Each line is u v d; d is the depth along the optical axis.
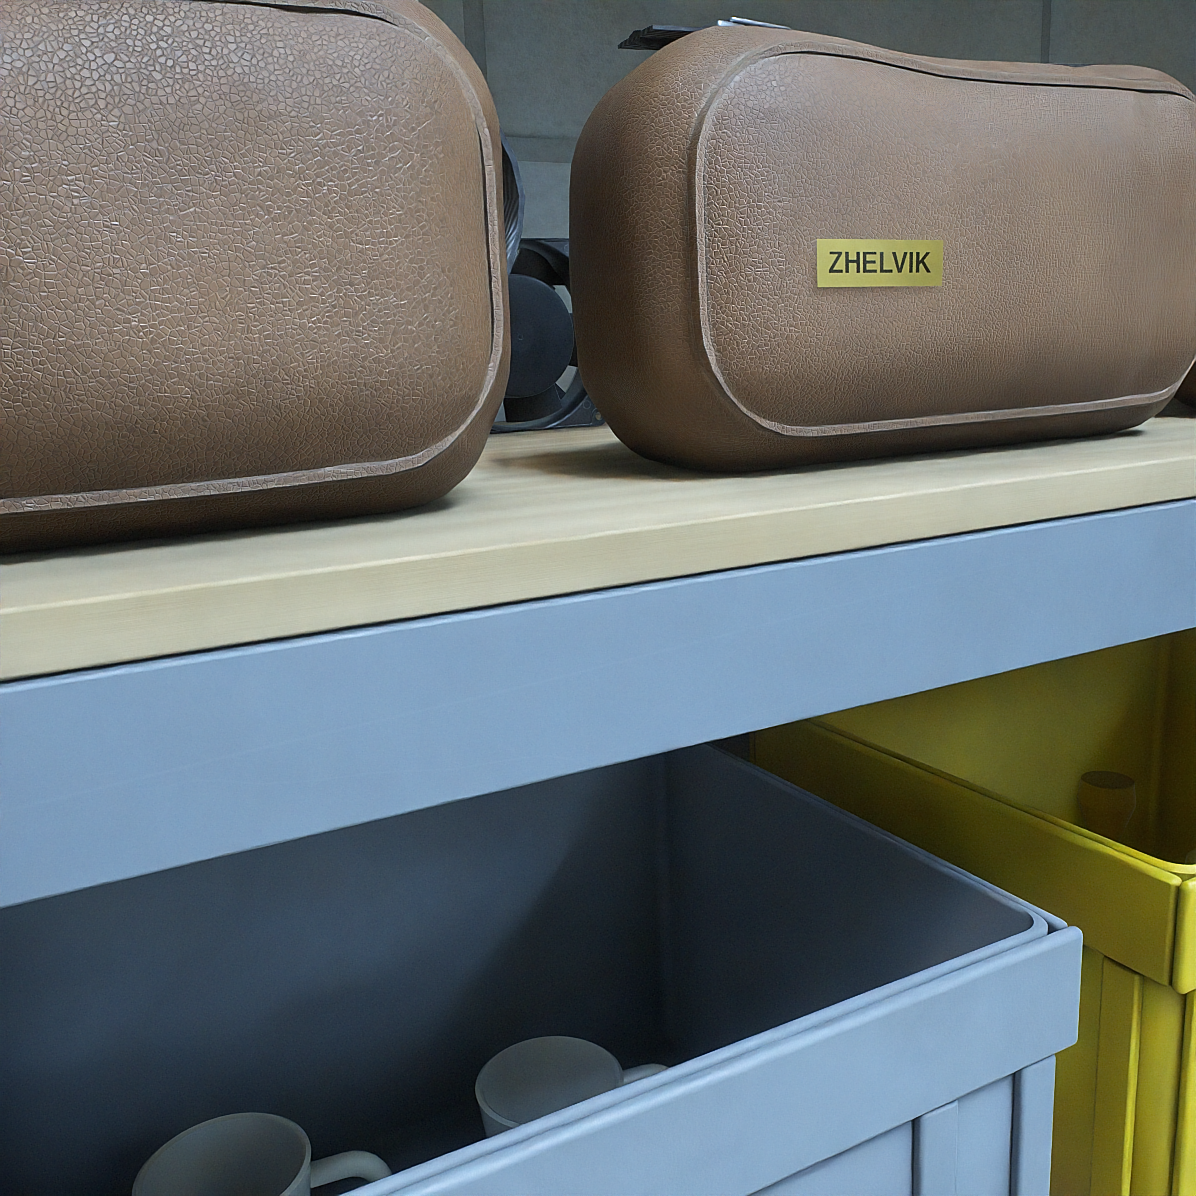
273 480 0.235
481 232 0.250
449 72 0.239
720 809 0.610
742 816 0.591
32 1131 0.529
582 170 0.312
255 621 0.198
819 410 0.302
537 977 0.649
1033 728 0.814
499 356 0.257
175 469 0.225
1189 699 0.856
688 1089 0.335
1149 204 0.336
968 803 0.540
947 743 0.775
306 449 0.236
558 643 0.225
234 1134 0.527
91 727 0.186
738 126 0.276
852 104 0.285
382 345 0.236
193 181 0.212
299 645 0.200
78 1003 0.529
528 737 0.225
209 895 0.550
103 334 0.207
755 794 0.577
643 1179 0.332
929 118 0.295
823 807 0.529
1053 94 0.320
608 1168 0.325
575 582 0.226
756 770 0.579
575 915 0.654
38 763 0.183
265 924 0.566
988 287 0.309
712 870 0.627
